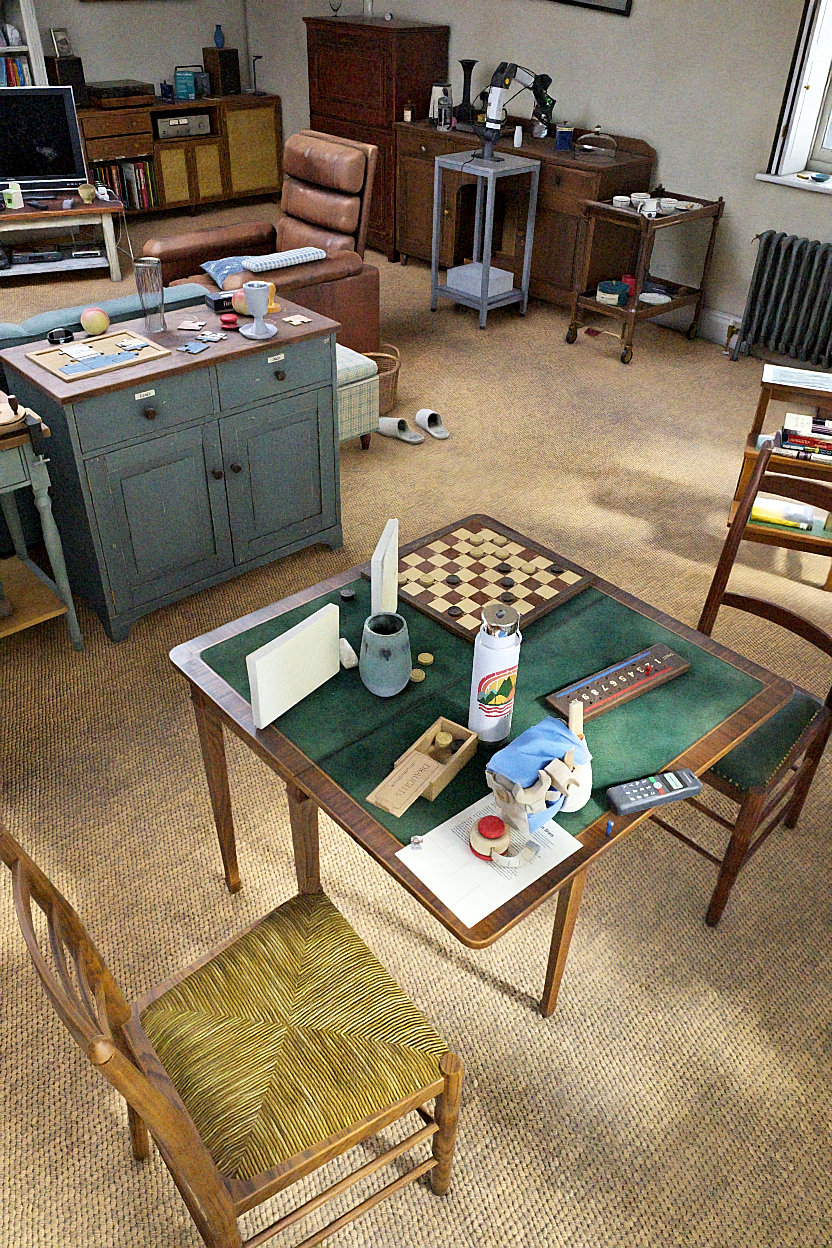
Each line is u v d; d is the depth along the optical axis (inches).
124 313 118.16
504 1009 77.89
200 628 119.28
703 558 135.66
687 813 95.90
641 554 136.14
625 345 194.56
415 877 53.89
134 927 83.43
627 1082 73.13
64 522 112.77
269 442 118.15
